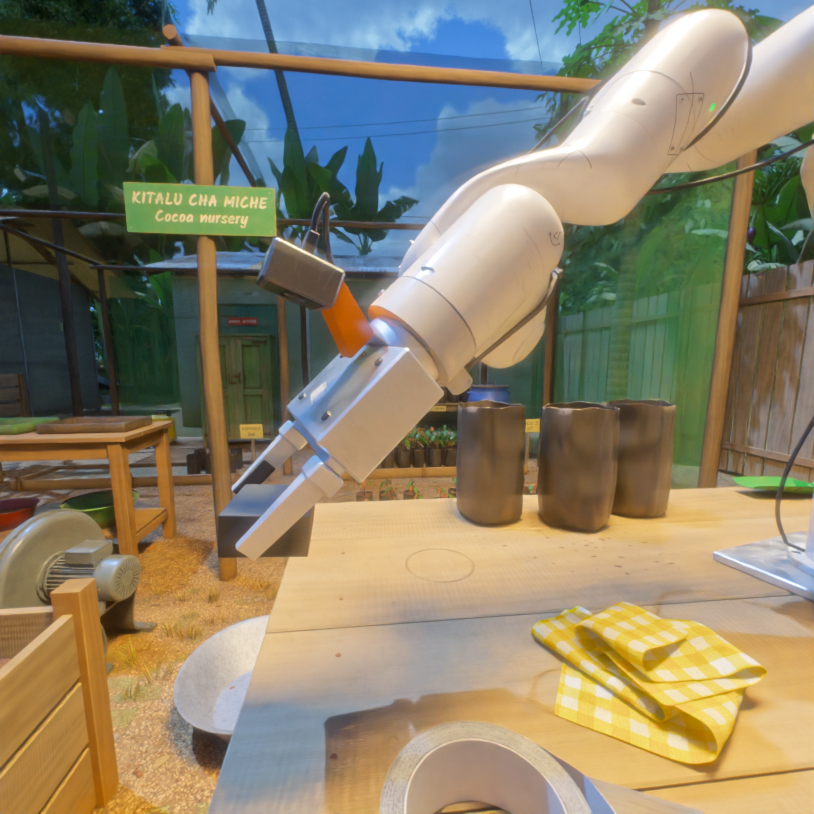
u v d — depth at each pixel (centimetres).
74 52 159.5
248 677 137.3
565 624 38.6
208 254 177.4
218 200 173.6
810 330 312.6
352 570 50.8
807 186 40.9
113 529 213.0
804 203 704.0
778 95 34.9
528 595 45.1
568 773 22.0
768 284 343.4
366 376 23.2
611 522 65.8
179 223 173.3
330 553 55.4
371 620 40.9
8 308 715.6
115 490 197.3
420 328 24.2
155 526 230.7
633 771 25.6
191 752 111.1
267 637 38.4
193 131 171.3
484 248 25.2
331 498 322.1
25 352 750.8
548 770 21.6
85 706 93.2
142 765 107.5
